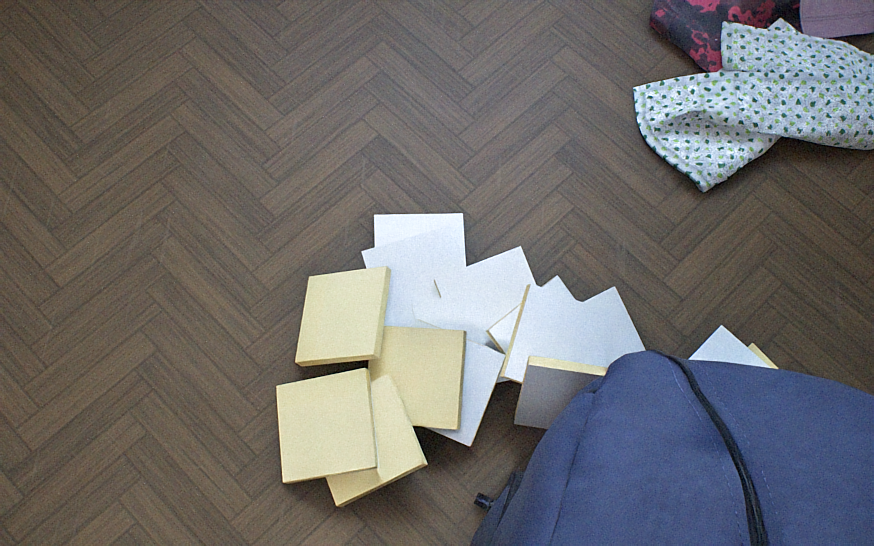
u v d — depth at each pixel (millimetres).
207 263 866
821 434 415
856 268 879
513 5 986
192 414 812
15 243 869
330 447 780
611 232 888
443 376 787
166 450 799
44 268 860
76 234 874
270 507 783
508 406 821
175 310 848
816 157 924
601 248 881
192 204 888
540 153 919
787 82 918
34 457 794
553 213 894
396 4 983
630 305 860
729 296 866
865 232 894
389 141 920
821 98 913
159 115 925
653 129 919
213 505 783
